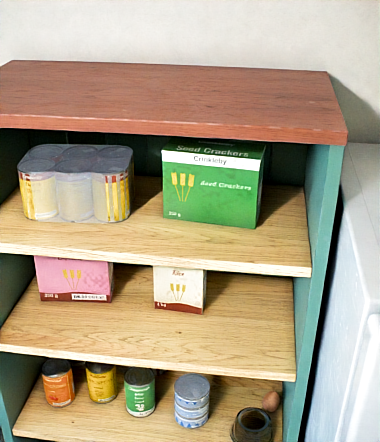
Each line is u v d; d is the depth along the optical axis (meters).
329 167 0.880
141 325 1.239
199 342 1.191
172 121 0.864
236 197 1.074
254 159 1.028
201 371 1.137
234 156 1.038
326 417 0.938
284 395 1.367
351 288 0.811
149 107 0.925
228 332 1.220
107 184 1.074
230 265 1.001
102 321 1.250
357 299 0.760
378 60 1.133
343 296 0.874
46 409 1.375
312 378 1.170
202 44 1.168
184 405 1.293
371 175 1.041
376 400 0.698
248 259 1.004
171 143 1.095
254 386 1.450
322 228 0.934
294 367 1.124
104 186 1.077
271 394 1.356
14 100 0.960
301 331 1.086
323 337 1.059
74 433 1.311
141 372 1.349
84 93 0.997
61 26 1.189
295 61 1.159
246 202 1.074
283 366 1.127
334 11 1.099
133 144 1.286
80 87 1.031
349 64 1.146
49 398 1.372
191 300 1.258
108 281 1.277
